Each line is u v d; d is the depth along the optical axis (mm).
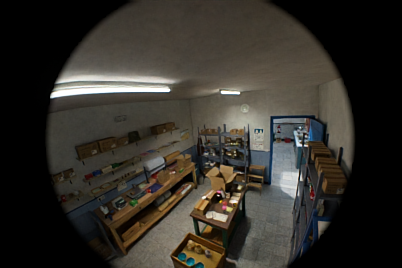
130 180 3129
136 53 523
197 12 315
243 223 2880
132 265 2092
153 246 2521
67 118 2028
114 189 2798
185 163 3897
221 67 934
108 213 2255
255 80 1729
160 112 3825
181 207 3621
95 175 2325
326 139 2211
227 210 2295
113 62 568
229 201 2511
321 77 1591
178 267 1927
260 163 4114
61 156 1962
